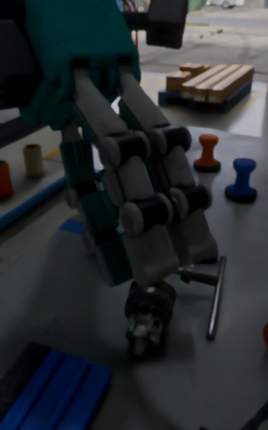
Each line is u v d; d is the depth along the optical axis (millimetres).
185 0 226
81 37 182
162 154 179
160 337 310
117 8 200
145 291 301
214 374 277
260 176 565
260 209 482
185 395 263
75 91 184
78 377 265
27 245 1997
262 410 213
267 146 670
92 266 391
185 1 226
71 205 237
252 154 639
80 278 376
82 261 399
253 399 258
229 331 313
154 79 5509
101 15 192
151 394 265
